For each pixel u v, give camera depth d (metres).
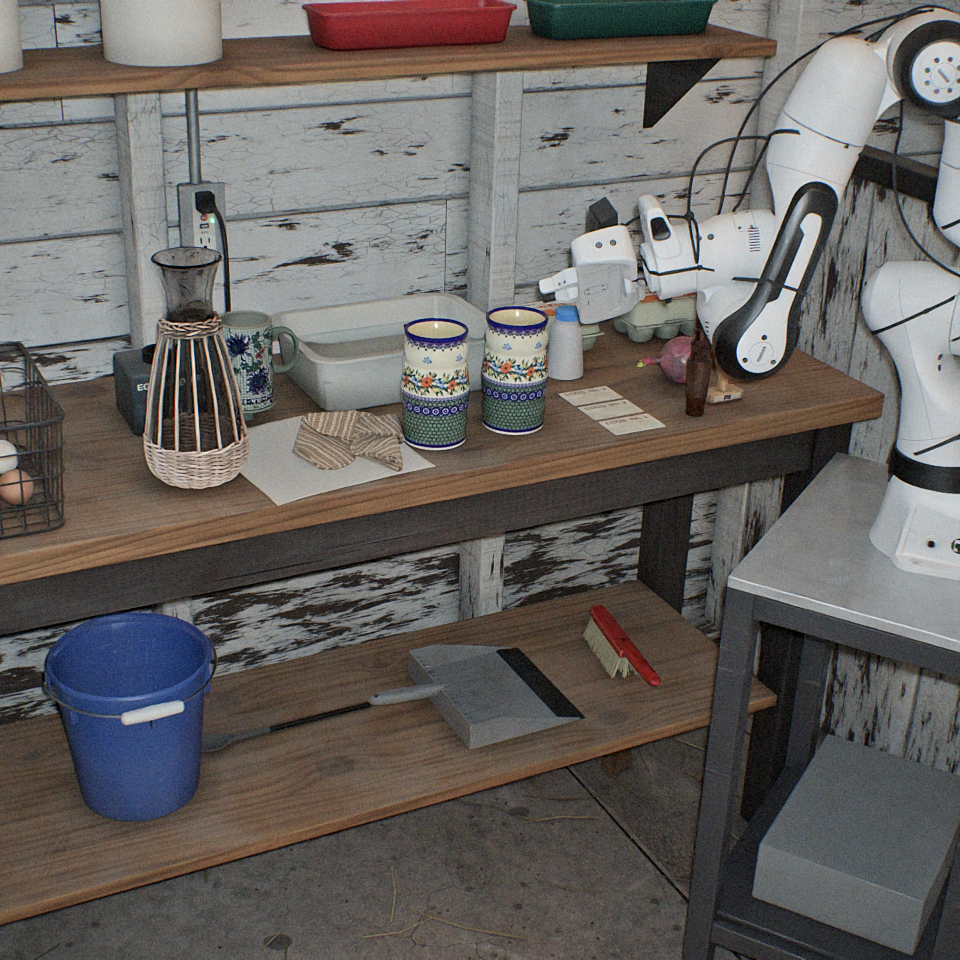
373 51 2.065
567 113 2.569
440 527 2.051
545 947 2.368
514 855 2.574
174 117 2.261
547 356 2.309
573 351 2.286
